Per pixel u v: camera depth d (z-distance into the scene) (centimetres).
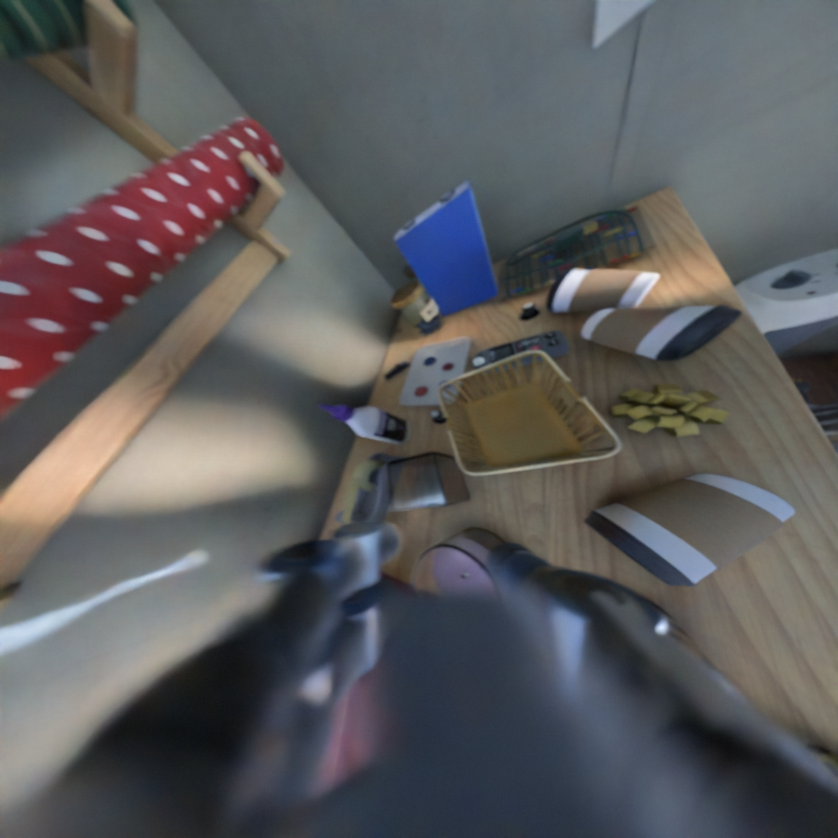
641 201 33.4
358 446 43.1
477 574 18.4
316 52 25.3
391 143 31.8
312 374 38.2
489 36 23.1
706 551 12.5
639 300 25.2
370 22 23.2
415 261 35.7
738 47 22.0
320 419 39.2
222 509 27.1
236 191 22.3
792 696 12.0
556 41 22.9
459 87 26.4
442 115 28.7
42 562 17.4
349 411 26.4
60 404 18.3
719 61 22.8
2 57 13.5
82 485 18.3
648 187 32.9
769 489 15.4
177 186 18.3
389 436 32.1
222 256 27.9
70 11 14.8
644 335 20.2
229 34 24.9
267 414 31.8
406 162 33.6
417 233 31.5
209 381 26.4
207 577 25.7
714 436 18.0
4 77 16.8
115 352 20.7
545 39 22.9
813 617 12.6
